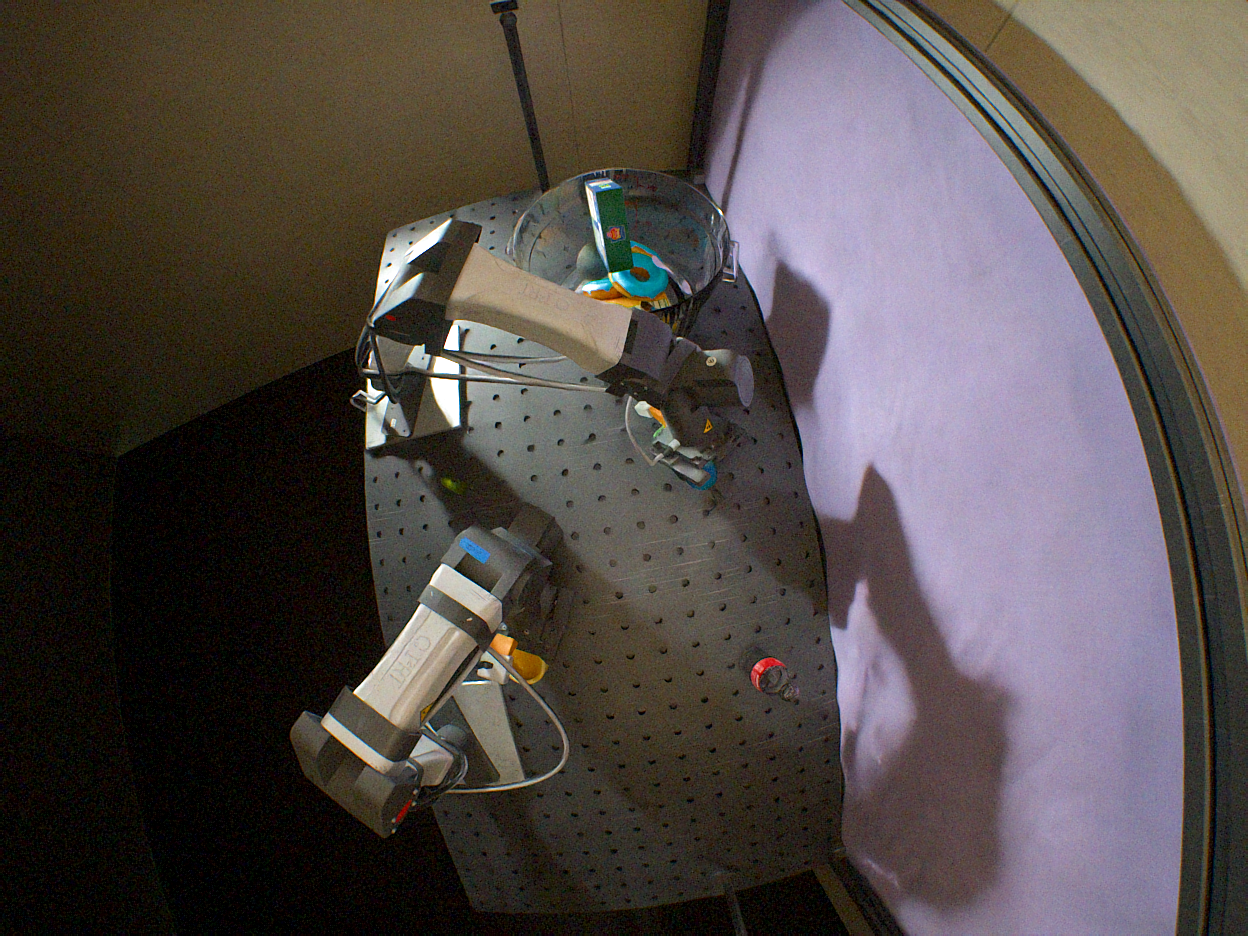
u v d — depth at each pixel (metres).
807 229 0.469
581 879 0.515
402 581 0.624
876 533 0.469
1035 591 0.210
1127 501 0.135
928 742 0.333
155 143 0.392
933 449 0.330
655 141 0.903
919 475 0.362
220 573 1.312
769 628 0.613
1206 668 0.076
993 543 0.262
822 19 0.245
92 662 1.052
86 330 0.666
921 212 0.260
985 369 0.243
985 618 0.266
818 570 0.629
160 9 0.223
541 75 0.636
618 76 0.674
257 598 1.298
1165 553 0.112
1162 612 0.111
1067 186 0.111
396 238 0.764
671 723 0.584
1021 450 0.220
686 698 0.592
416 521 0.644
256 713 1.189
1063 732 0.165
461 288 0.305
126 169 0.396
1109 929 0.093
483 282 0.316
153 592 1.275
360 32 0.410
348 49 0.432
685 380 0.431
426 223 0.769
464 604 0.310
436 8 0.420
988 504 0.266
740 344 0.701
